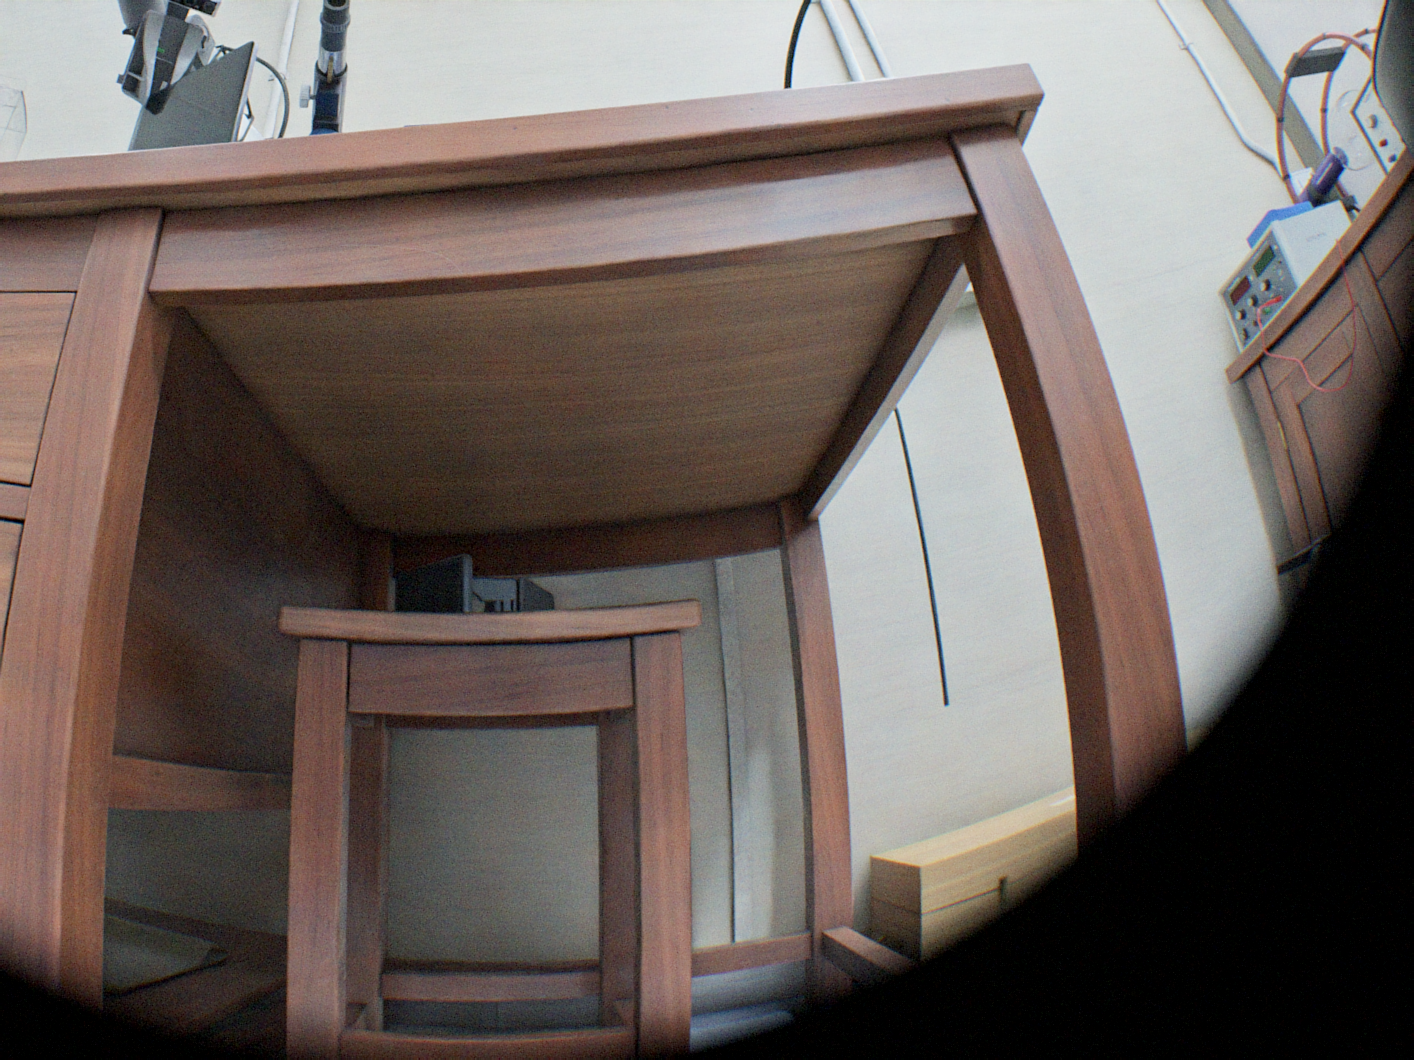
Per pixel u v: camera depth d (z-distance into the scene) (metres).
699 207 0.568
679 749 0.501
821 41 1.898
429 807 0.963
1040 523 0.402
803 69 1.849
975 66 1.771
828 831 0.758
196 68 1.167
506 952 0.769
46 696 0.377
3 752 0.348
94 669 0.408
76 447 0.496
